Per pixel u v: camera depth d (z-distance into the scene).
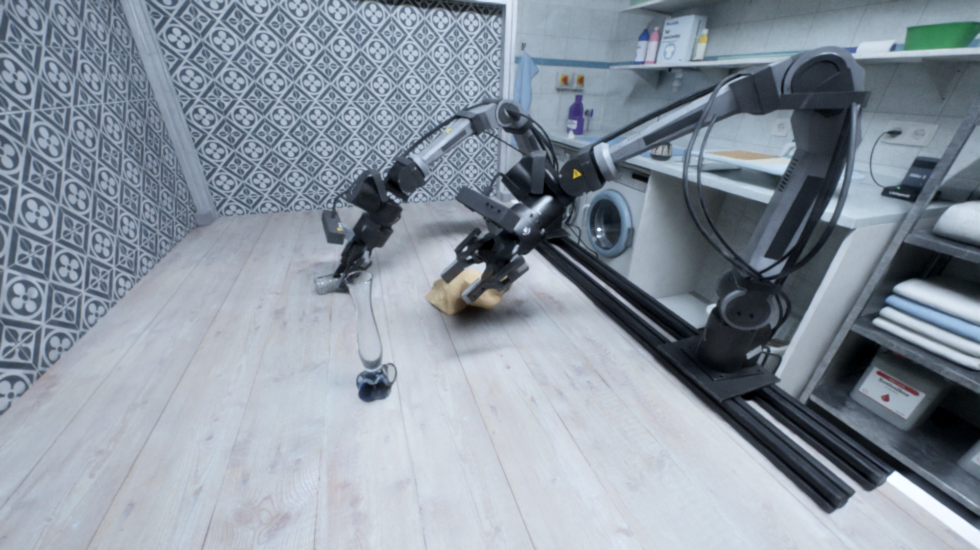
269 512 0.394
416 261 0.958
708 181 1.587
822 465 0.434
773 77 0.385
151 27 0.953
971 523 1.197
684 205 2.128
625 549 0.374
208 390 0.544
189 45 1.004
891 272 1.374
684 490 0.432
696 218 0.413
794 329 1.886
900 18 1.428
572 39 2.833
